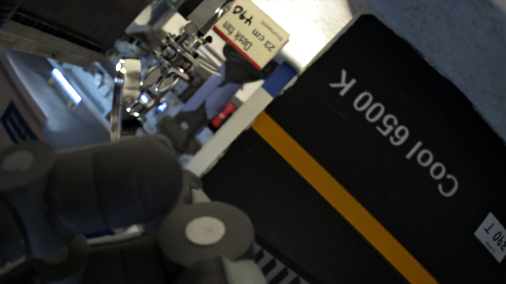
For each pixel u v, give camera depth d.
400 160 0.148
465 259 0.139
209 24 0.161
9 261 0.058
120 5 0.462
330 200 0.153
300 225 0.154
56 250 0.065
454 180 0.143
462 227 0.141
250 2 0.327
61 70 4.747
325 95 0.156
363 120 0.153
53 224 0.062
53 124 3.585
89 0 0.395
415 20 0.132
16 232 0.057
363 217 0.150
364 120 0.153
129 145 0.067
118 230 3.107
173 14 1.235
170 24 1.253
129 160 0.064
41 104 3.682
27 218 0.059
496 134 0.141
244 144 0.161
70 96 4.276
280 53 0.450
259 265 0.156
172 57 0.156
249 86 1.434
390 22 0.152
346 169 0.152
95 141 4.171
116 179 0.063
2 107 3.312
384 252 0.147
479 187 0.141
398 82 0.151
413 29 0.140
